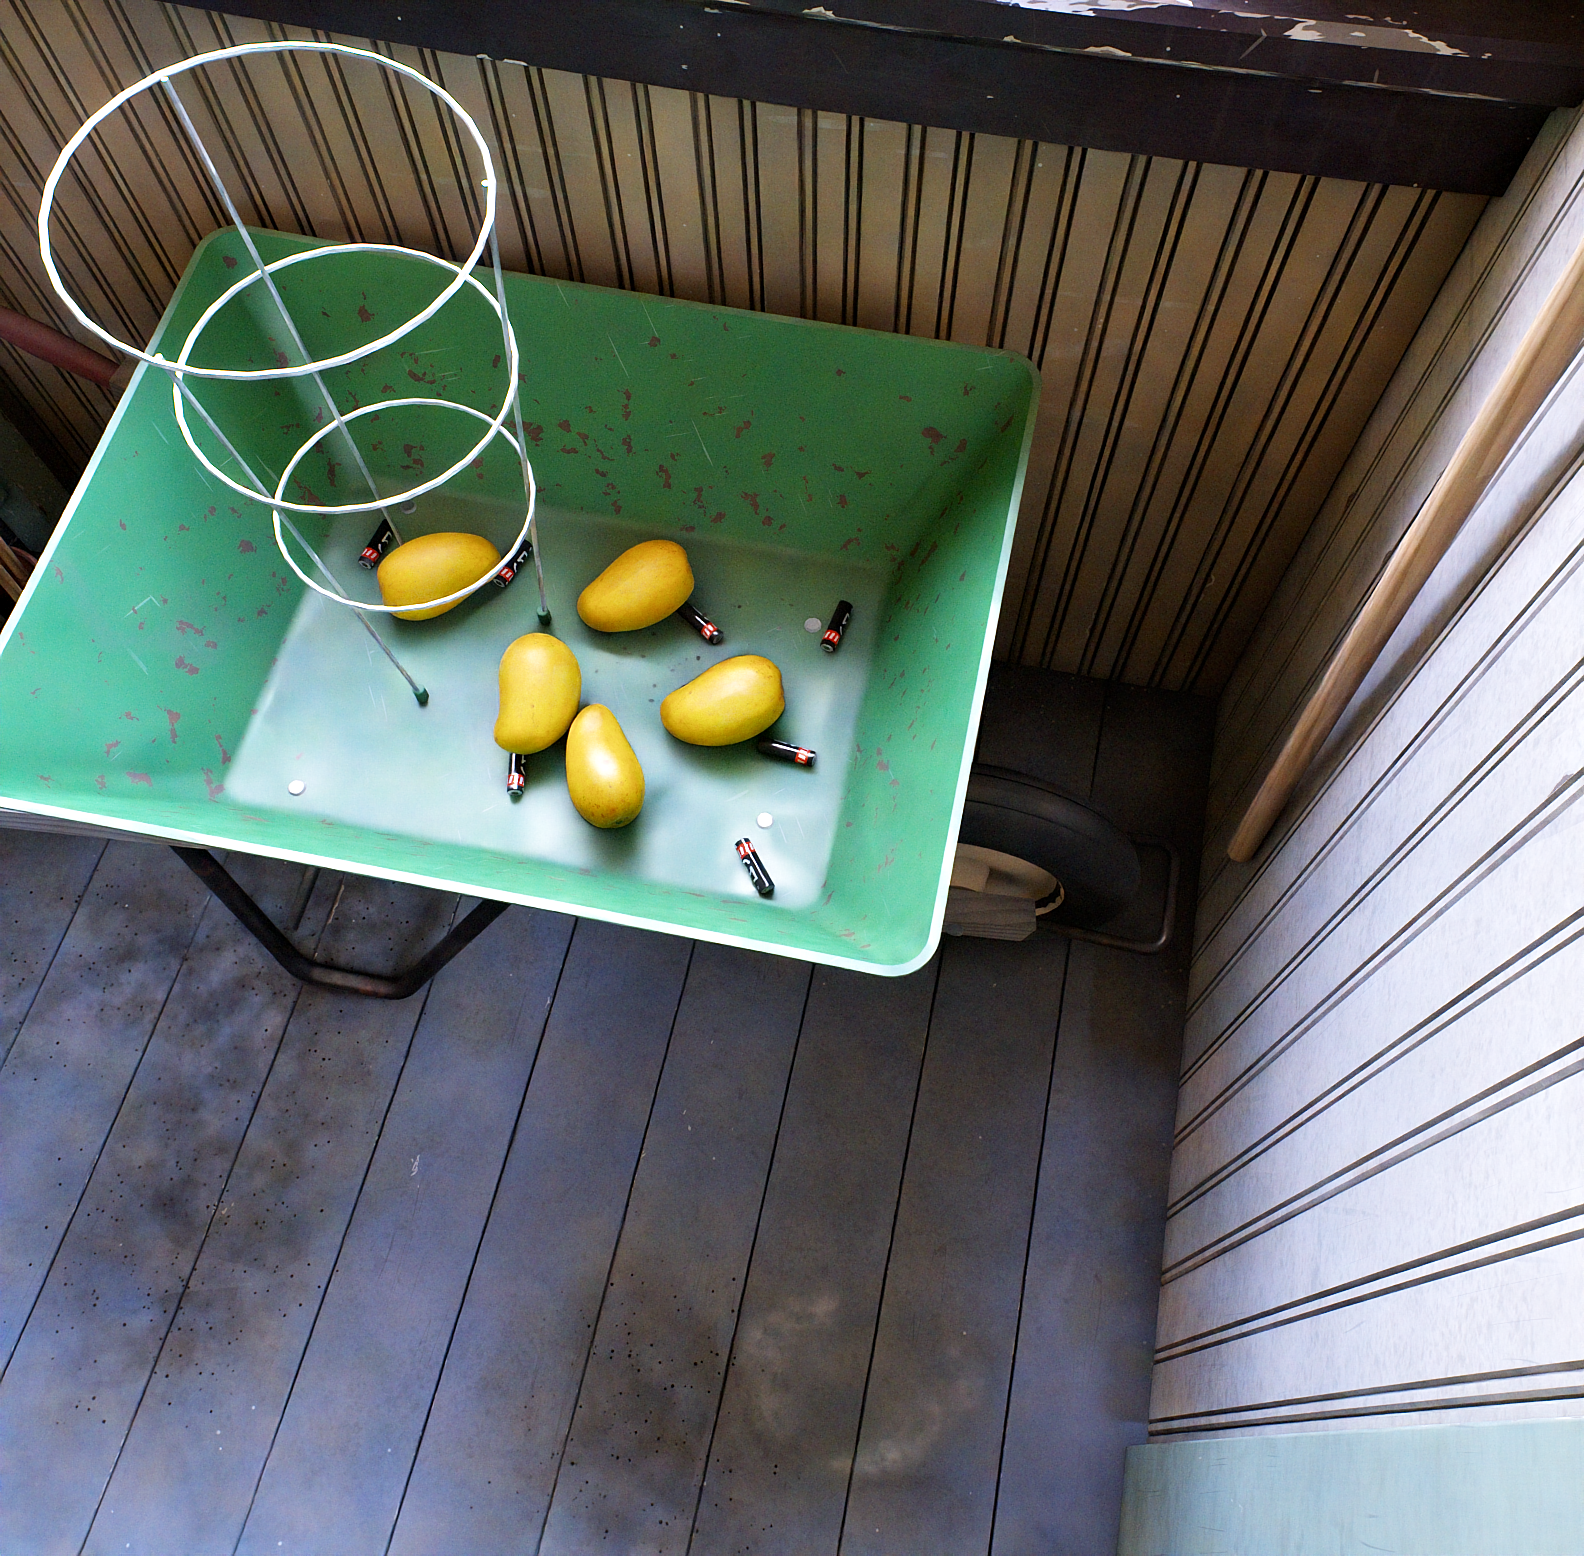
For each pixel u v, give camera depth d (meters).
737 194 1.215
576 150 1.211
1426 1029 0.876
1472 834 0.860
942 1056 1.590
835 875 1.224
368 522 1.402
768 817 1.267
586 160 1.218
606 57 1.101
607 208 1.262
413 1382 1.462
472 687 1.327
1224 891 1.523
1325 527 1.384
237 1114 1.572
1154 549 1.529
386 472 1.417
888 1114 1.565
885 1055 1.591
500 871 1.141
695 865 1.252
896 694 1.246
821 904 1.218
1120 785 1.723
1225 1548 1.042
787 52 1.064
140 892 1.678
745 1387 1.457
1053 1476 1.424
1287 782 1.250
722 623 1.353
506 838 1.264
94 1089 1.586
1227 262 1.176
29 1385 1.468
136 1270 1.510
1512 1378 0.698
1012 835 1.355
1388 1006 0.948
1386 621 1.015
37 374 1.675
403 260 1.279
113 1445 1.445
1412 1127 0.870
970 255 1.221
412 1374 1.465
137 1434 1.448
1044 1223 1.518
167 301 1.506
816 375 1.271
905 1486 1.421
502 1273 1.503
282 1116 1.570
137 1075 1.591
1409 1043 0.900
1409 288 1.166
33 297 1.549
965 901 1.463
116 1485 1.431
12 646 1.126
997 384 1.244
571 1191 1.535
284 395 1.353
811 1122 1.562
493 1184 1.539
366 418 1.384
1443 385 1.099
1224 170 1.102
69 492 1.902
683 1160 1.547
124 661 1.206
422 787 1.286
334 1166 1.549
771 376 1.279
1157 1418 1.406
